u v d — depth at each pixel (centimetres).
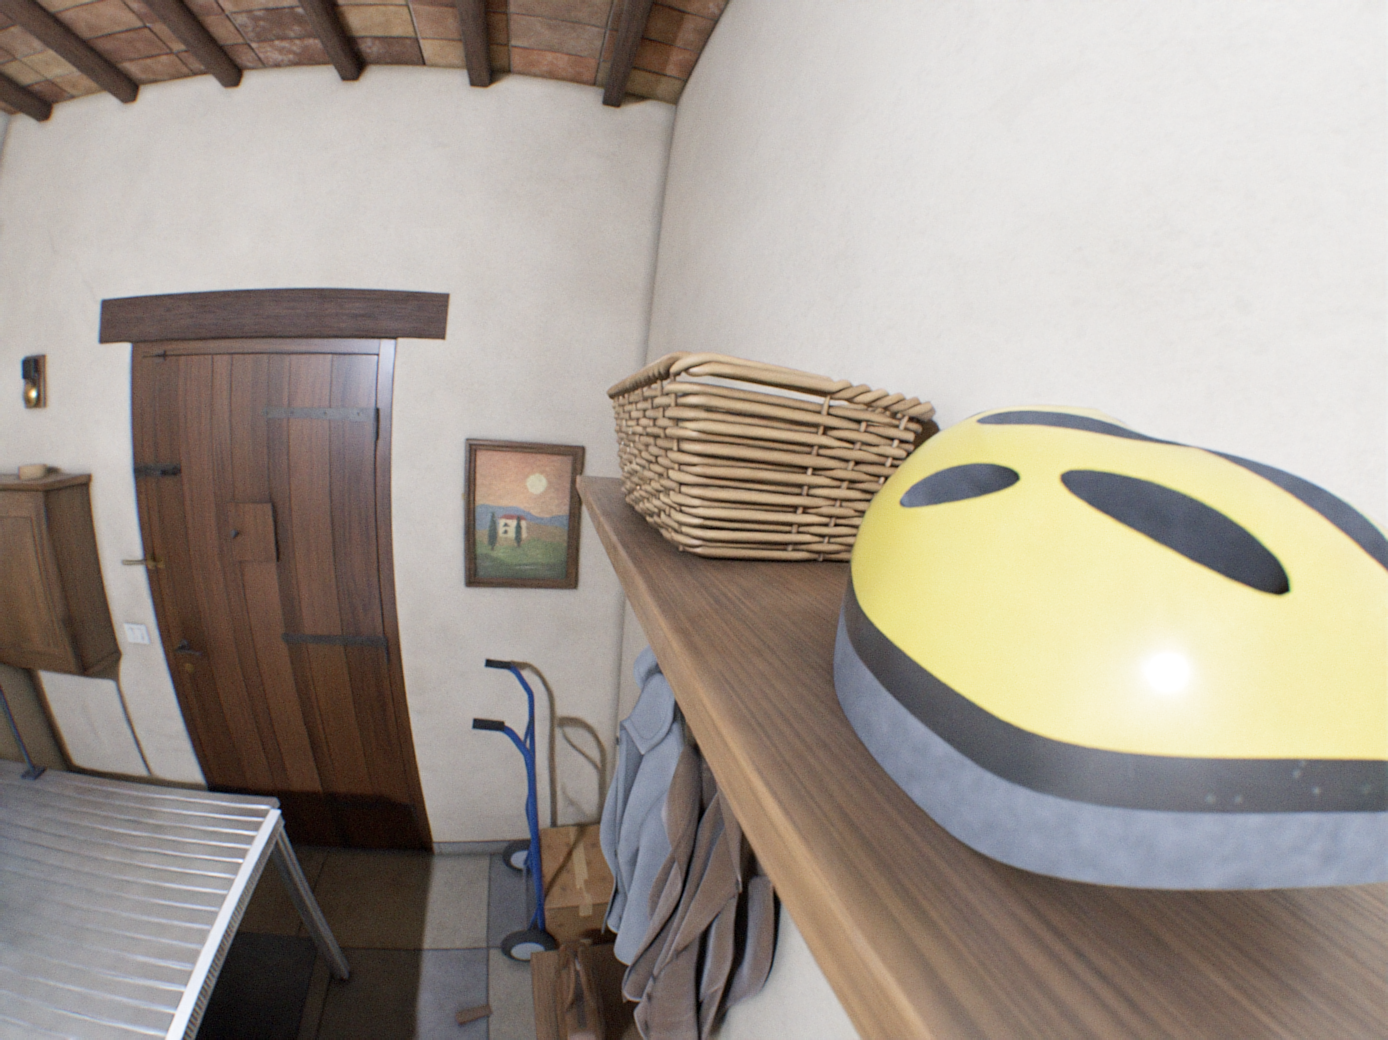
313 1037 86.4
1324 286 10.2
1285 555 5.5
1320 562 5.0
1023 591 9.5
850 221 47.3
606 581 171.6
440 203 122.5
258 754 144.5
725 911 52.6
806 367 57.5
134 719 121.7
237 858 73.8
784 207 62.3
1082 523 8.8
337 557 140.9
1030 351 27.8
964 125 30.0
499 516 153.7
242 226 102.5
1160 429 19.6
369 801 164.1
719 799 50.0
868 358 45.6
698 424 29.1
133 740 122.6
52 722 105.8
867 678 13.9
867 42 39.9
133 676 119.4
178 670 127.3
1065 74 20.3
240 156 94.8
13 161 54.9
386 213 118.0
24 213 64.3
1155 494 8.2
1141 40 14.5
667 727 75.6
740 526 33.0
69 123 61.9
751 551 33.7
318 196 108.8
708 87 99.2
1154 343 19.4
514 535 156.8
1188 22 11.4
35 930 32.5
